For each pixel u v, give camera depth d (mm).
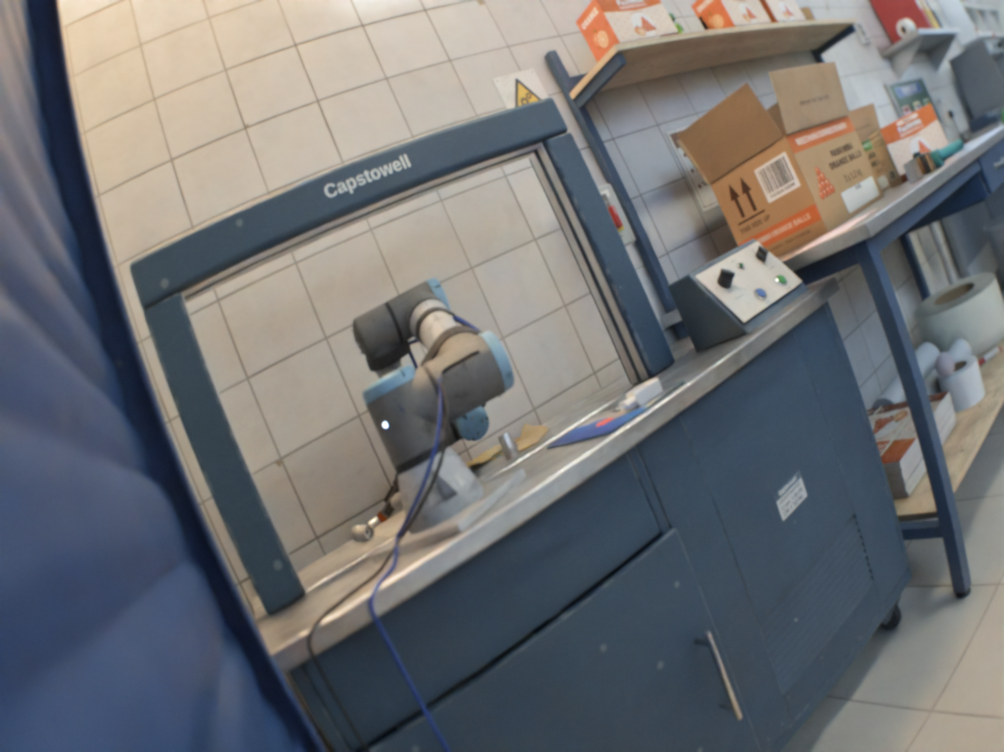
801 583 1145
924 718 1001
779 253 1610
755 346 1129
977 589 1224
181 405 961
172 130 1354
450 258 1605
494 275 1647
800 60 2411
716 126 1575
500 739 846
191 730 254
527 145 1311
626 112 1919
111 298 693
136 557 334
